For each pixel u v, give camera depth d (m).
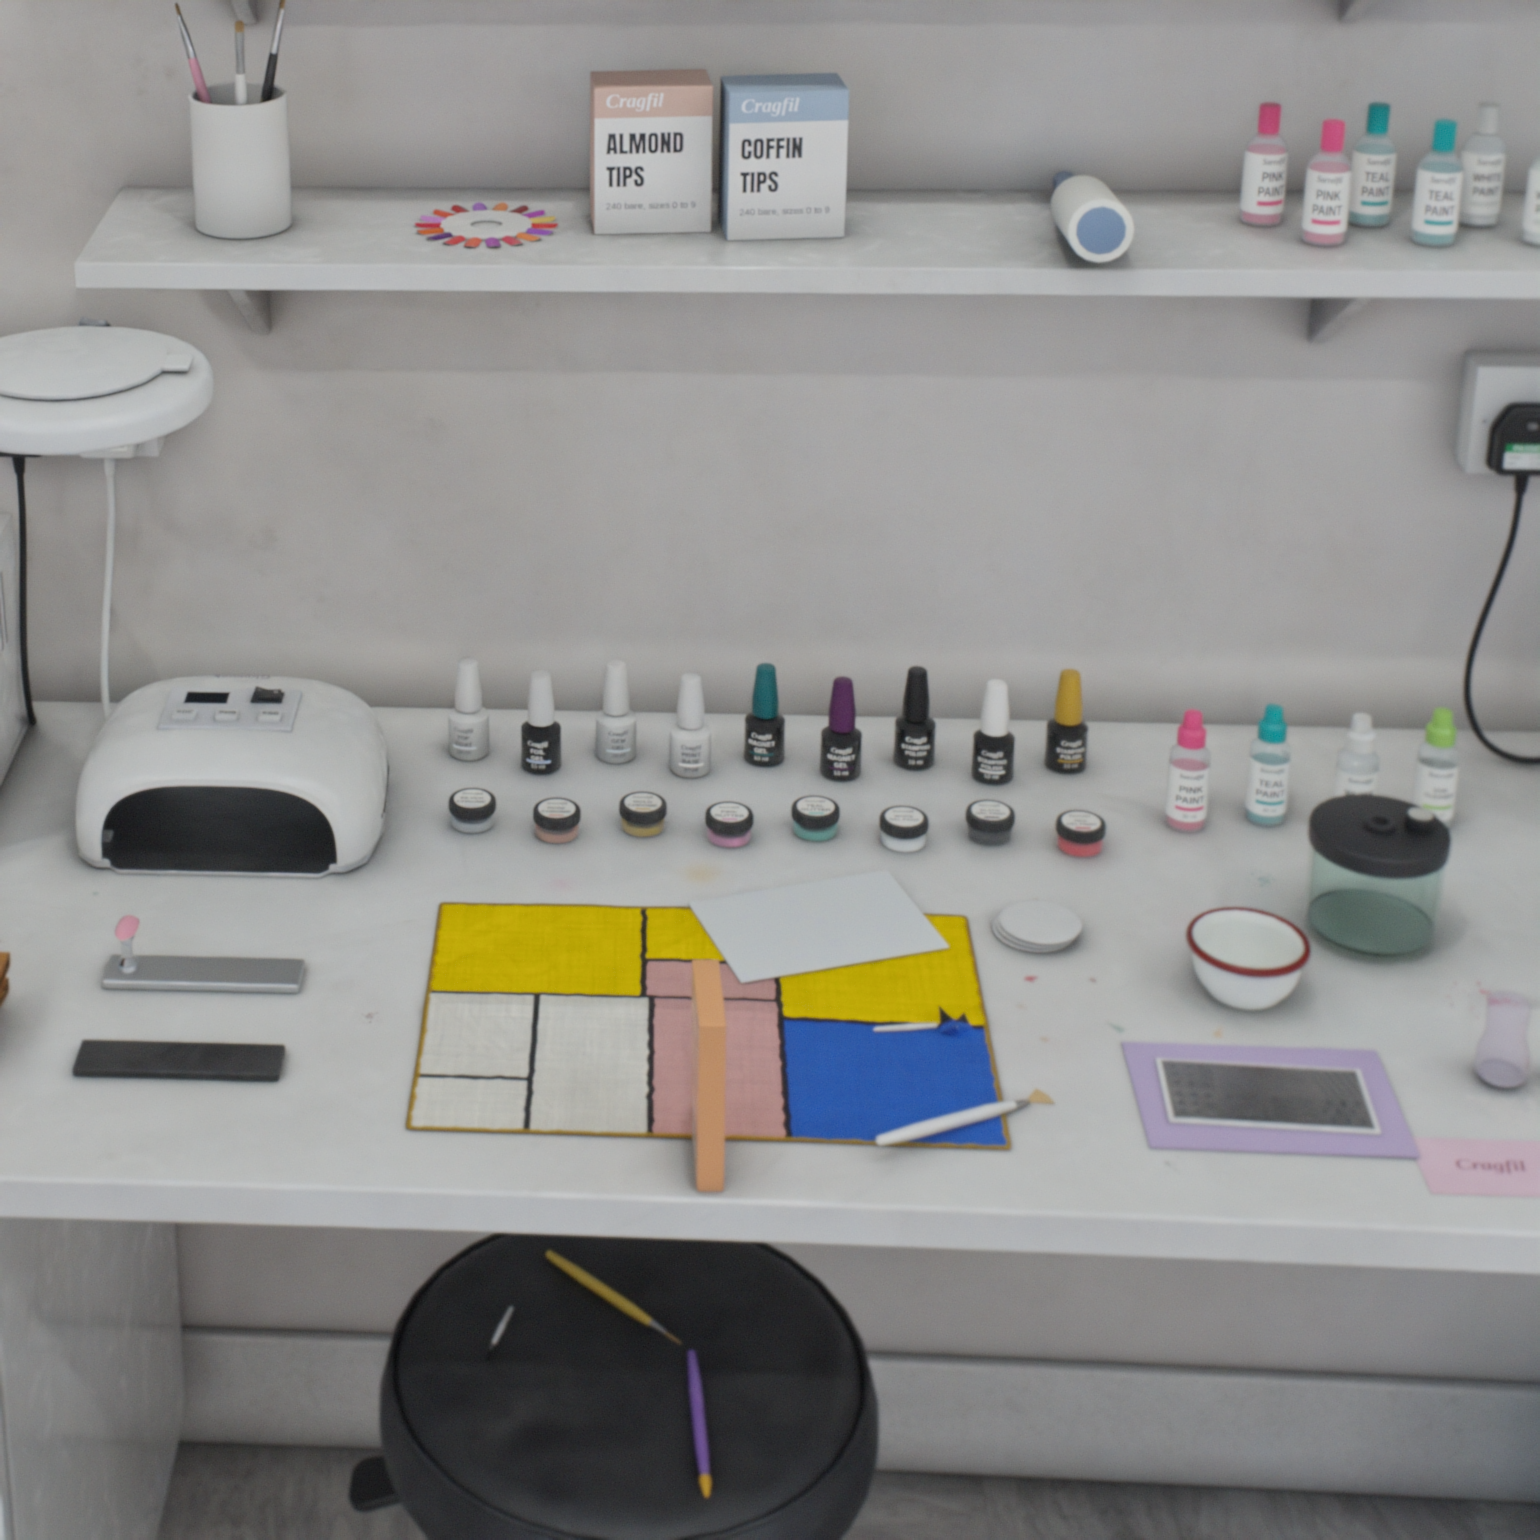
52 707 2.270
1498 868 2.000
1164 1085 1.755
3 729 2.153
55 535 2.252
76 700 2.303
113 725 2.070
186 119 2.121
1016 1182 1.672
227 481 2.224
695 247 1.973
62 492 2.238
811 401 2.163
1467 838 2.039
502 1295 2.004
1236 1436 2.449
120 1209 1.695
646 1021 1.829
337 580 2.247
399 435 2.199
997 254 1.945
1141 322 2.120
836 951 1.901
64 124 2.130
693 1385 1.903
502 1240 2.065
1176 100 2.059
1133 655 2.217
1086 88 2.061
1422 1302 2.406
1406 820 1.892
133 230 2.035
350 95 2.105
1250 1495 2.463
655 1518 1.807
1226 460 2.154
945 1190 1.666
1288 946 1.860
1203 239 1.968
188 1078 1.782
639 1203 1.666
